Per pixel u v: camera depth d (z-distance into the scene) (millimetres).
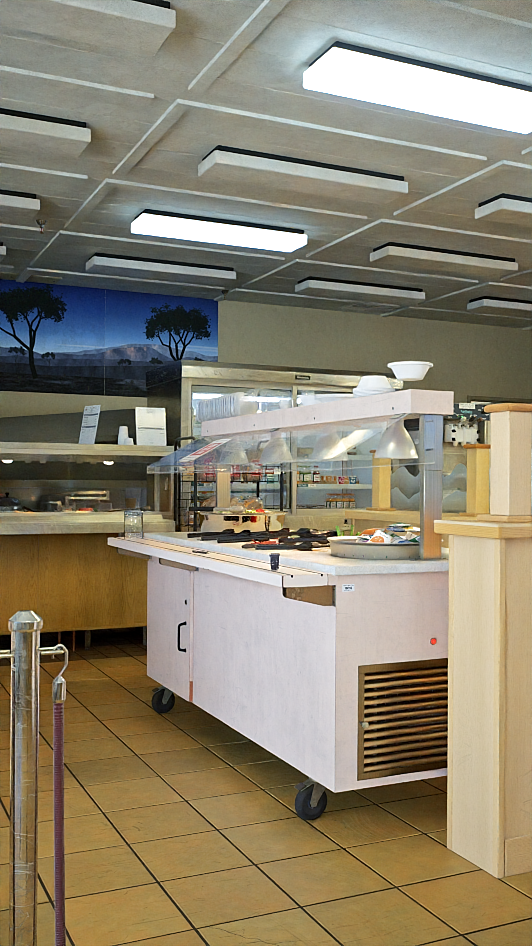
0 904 2561
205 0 3538
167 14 3527
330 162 5318
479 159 5193
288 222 6554
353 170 5407
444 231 6684
